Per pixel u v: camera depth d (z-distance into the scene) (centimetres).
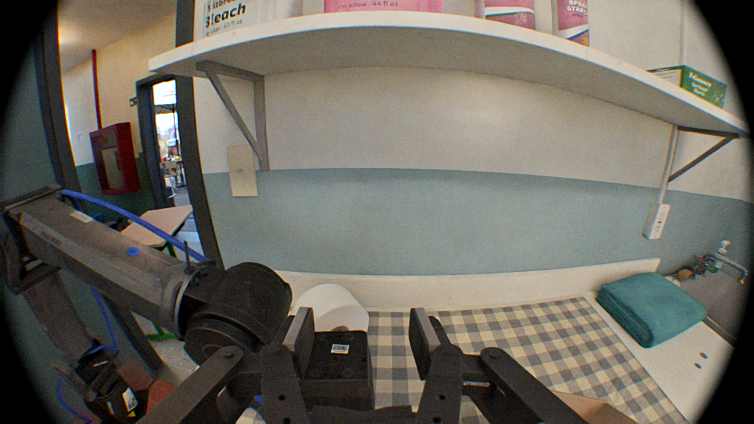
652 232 48.2
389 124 46.4
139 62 184.2
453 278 56.2
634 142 42.8
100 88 191.5
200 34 39.0
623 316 42.0
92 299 67.7
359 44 28.3
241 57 28.2
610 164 45.7
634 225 51.2
